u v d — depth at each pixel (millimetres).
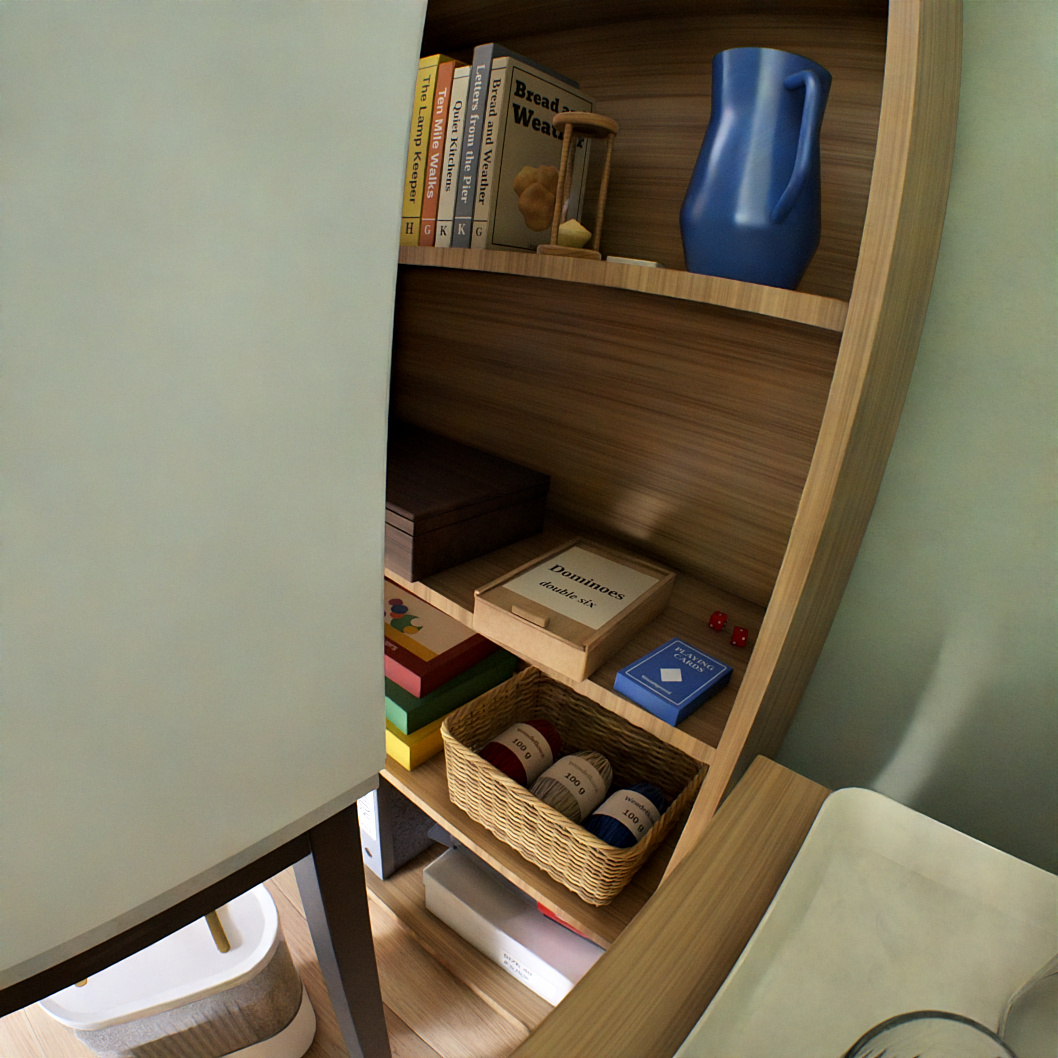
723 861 306
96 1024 441
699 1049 190
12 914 163
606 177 461
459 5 573
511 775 763
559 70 655
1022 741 534
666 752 783
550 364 794
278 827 275
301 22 148
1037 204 407
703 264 438
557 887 681
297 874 369
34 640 158
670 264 650
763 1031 209
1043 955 223
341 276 204
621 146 640
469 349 879
